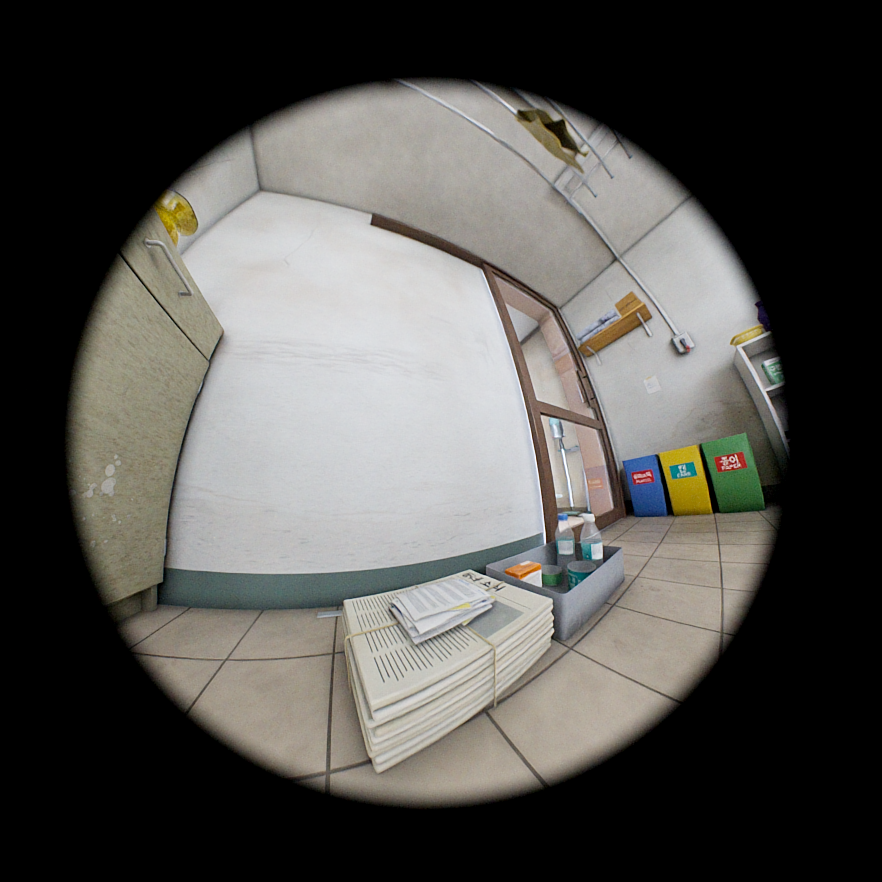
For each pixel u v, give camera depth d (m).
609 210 0.835
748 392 0.538
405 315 0.806
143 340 0.211
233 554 0.362
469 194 0.913
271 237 0.648
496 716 0.144
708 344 0.710
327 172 0.721
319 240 0.756
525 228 1.102
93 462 0.144
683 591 0.249
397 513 0.564
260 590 0.363
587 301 1.522
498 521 0.693
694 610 0.191
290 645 0.258
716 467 0.602
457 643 0.200
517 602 0.282
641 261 0.995
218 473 0.396
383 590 0.482
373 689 0.131
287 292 0.611
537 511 0.787
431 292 0.937
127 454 0.207
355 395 0.614
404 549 0.540
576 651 0.218
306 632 0.304
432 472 0.645
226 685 0.143
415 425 0.669
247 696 0.139
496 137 0.501
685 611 0.199
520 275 1.511
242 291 0.535
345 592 0.443
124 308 0.159
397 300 0.818
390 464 0.598
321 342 0.615
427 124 0.543
